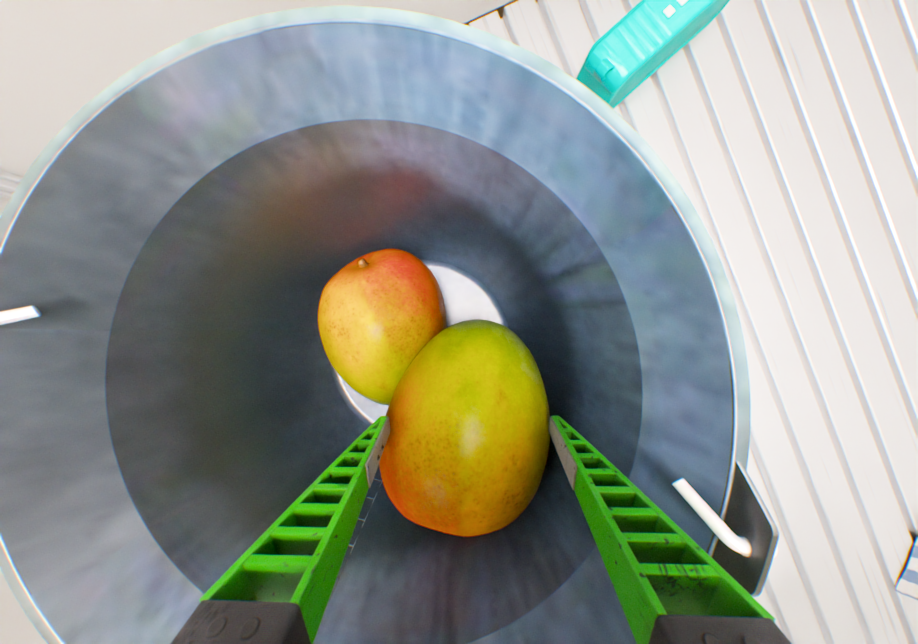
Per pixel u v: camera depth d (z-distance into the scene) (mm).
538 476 171
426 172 177
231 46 111
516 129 126
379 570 197
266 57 116
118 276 148
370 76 124
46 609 123
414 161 169
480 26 332
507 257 232
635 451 143
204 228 167
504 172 150
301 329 292
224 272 195
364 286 221
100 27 223
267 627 77
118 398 158
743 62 322
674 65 325
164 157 133
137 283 156
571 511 169
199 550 166
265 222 192
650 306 130
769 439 336
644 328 136
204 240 172
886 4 314
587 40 328
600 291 156
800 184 324
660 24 258
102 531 143
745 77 324
